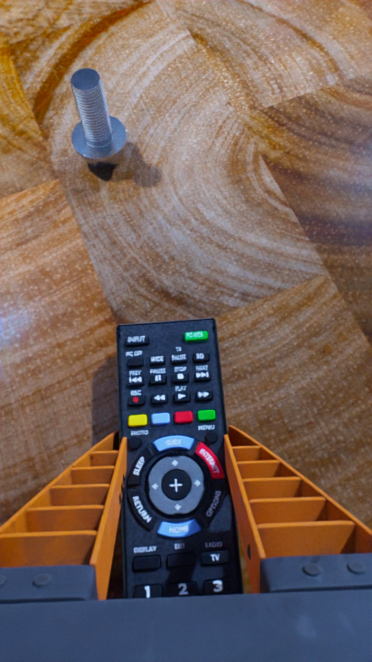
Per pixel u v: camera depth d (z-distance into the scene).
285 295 0.273
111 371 0.260
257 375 0.258
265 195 0.296
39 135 0.313
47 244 0.286
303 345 0.263
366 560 0.133
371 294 0.273
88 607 0.112
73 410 0.253
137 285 0.277
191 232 0.288
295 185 0.298
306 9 0.348
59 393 0.256
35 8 0.352
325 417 0.250
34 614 0.110
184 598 0.114
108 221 0.291
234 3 0.351
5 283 0.278
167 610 0.110
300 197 0.295
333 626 0.105
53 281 0.278
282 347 0.263
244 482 0.181
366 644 0.100
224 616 0.108
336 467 0.242
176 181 0.300
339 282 0.276
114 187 0.299
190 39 0.340
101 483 0.197
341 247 0.283
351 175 0.300
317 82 0.325
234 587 0.206
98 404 0.254
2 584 0.127
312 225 0.288
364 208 0.292
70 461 0.244
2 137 0.313
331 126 0.313
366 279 0.276
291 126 0.313
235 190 0.297
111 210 0.294
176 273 0.279
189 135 0.312
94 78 0.255
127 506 0.218
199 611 0.110
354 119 0.314
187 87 0.325
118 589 0.225
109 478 0.196
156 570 0.209
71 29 0.345
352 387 0.255
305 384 0.256
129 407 0.233
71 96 0.324
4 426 0.251
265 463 0.197
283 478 0.183
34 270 0.281
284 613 0.109
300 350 0.262
